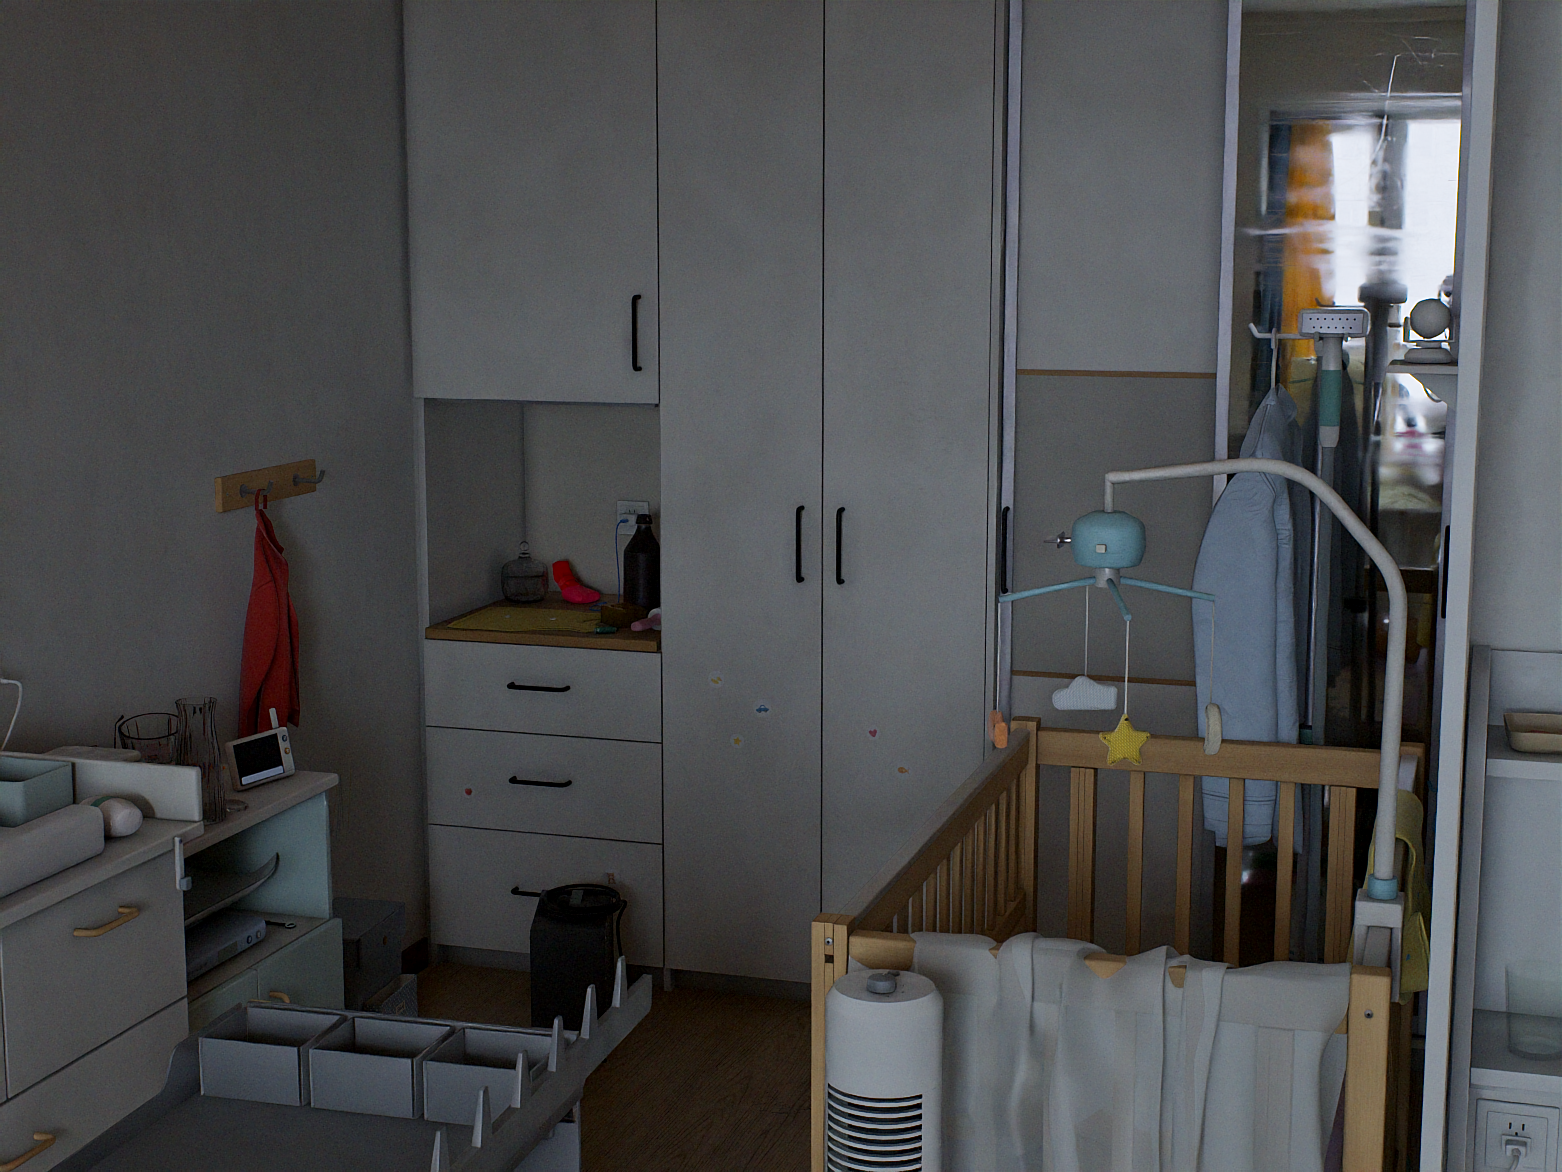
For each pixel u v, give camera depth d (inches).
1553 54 89.57
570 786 207.76
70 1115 127.08
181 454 171.62
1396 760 107.79
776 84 191.77
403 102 203.32
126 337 164.00
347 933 182.78
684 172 195.44
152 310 167.00
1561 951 93.95
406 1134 80.08
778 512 197.55
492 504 222.63
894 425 193.16
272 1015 86.28
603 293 199.42
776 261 194.14
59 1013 125.61
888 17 187.99
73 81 156.50
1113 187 186.54
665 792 204.93
